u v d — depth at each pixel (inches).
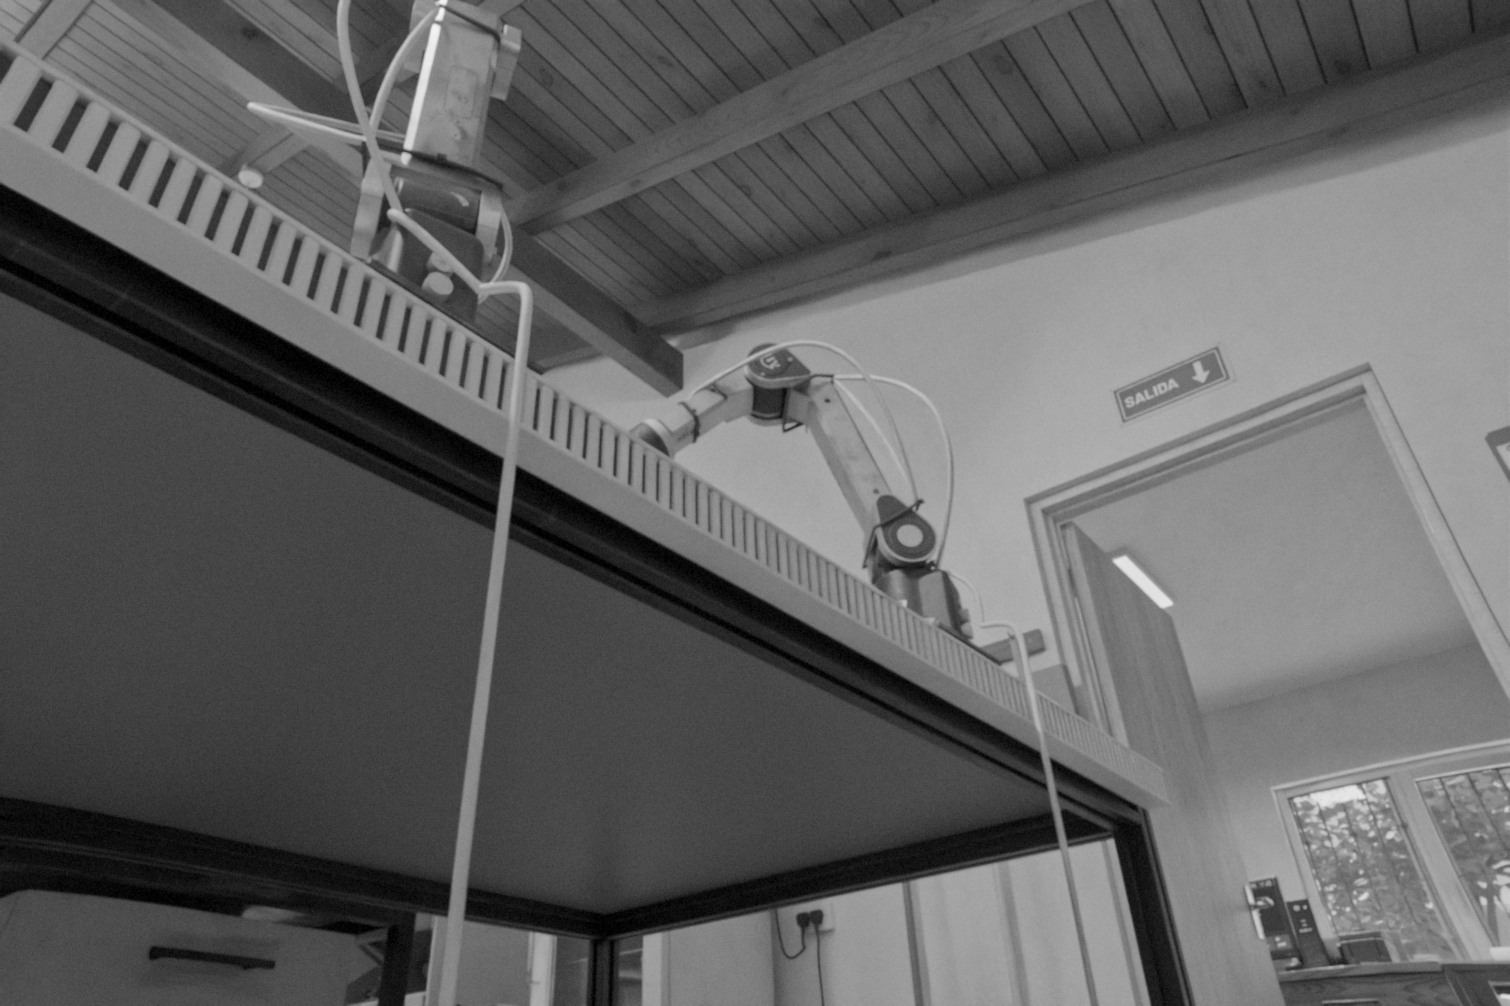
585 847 53.95
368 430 21.16
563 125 138.07
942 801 49.15
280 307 18.91
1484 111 103.90
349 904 60.00
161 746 39.98
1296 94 108.55
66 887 56.69
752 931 111.87
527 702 37.40
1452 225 100.74
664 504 25.25
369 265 22.69
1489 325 94.65
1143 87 112.27
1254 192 116.70
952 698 35.80
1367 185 108.19
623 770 44.01
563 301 152.90
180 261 17.88
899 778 46.08
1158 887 46.64
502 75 35.36
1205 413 109.04
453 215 27.36
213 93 147.44
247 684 35.27
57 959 49.43
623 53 123.92
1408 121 101.50
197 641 32.41
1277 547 174.41
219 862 49.96
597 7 118.24
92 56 145.79
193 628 31.65
